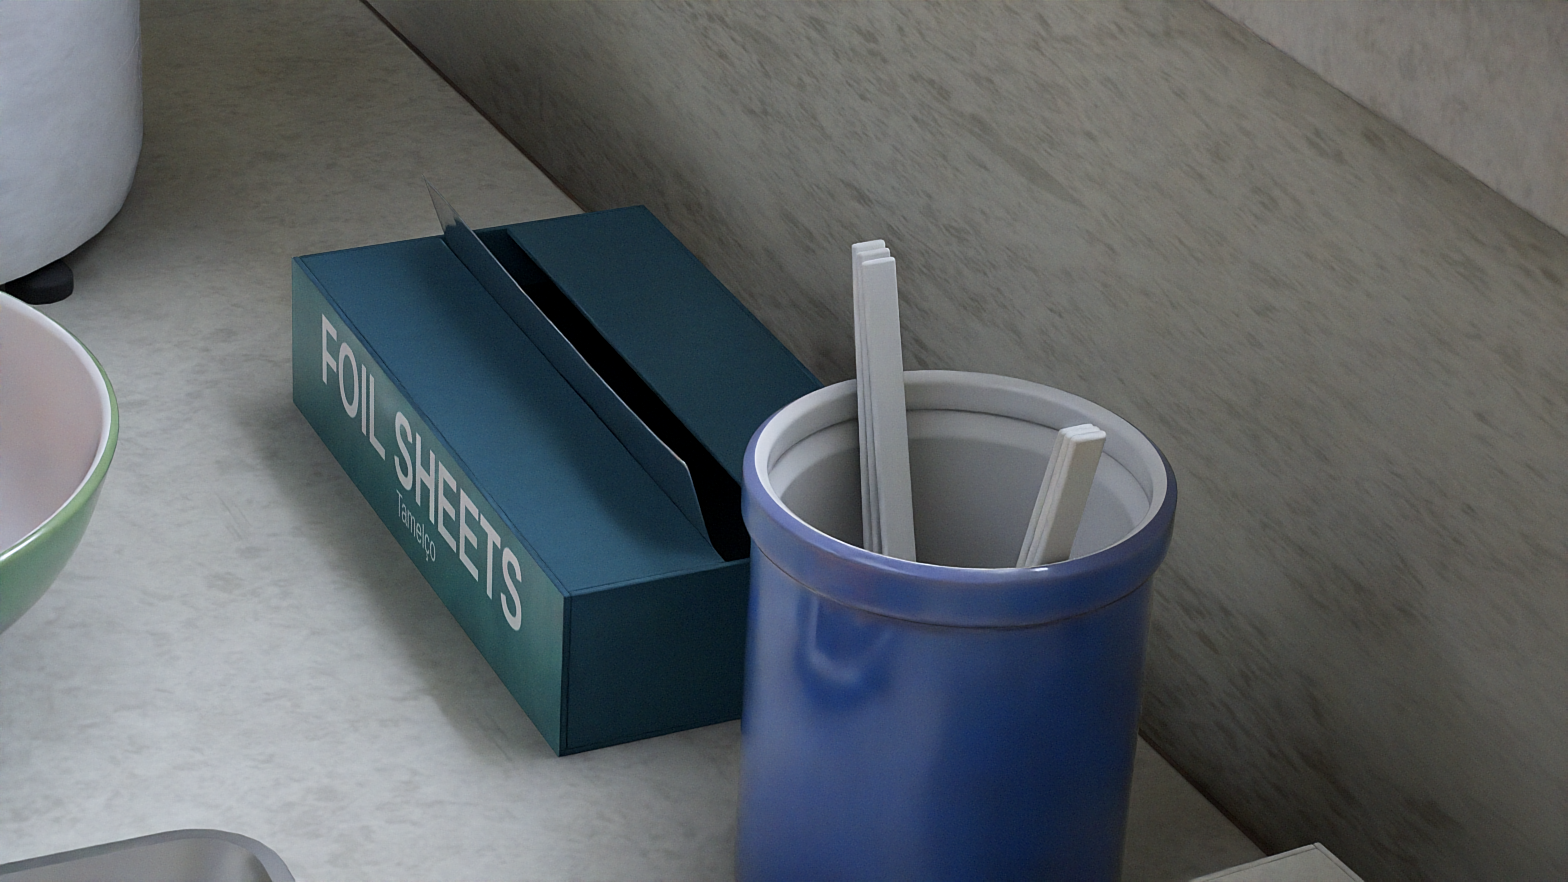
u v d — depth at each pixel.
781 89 1.246
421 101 1.404
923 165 1.168
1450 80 0.896
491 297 1.153
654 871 0.981
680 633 1.023
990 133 1.128
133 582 1.093
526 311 1.112
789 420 0.944
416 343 1.124
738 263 1.298
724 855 0.989
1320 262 0.986
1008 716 0.902
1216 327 1.036
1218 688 1.069
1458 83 0.894
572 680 1.015
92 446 1.025
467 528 1.062
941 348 1.179
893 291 0.946
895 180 1.186
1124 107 1.058
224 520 1.127
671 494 1.044
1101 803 0.934
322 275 1.160
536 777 1.016
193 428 1.176
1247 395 1.029
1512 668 0.943
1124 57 1.054
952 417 0.971
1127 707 0.929
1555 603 0.923
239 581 1.097
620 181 1.374
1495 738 0.955
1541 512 0.921
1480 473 0.941
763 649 0.926
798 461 0.951
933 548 0.986
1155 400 1.072
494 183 1.344
